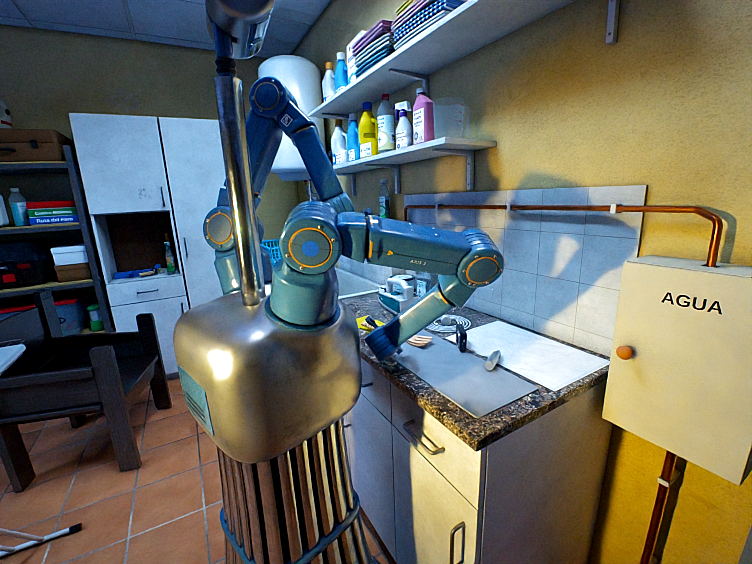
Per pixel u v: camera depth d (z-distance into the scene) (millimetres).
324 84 2081
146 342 2209
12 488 1663
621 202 912
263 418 619
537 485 861
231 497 798
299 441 695
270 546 733
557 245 1095
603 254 975
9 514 1513
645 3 798
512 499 812
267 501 714
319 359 681
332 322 691
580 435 929
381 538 1284
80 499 1600
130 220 2727
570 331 1100
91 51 2430
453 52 1269
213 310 727
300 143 808
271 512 721
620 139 898
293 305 637
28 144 2046
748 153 690
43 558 1313
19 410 1585
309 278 630
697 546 869
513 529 844
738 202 716
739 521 785
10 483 1697
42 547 1359
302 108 2266
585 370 937
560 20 980
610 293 974
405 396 955
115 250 2714
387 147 1605
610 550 1089
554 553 1002
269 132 811
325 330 670
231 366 586
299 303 634
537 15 1011
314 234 582
